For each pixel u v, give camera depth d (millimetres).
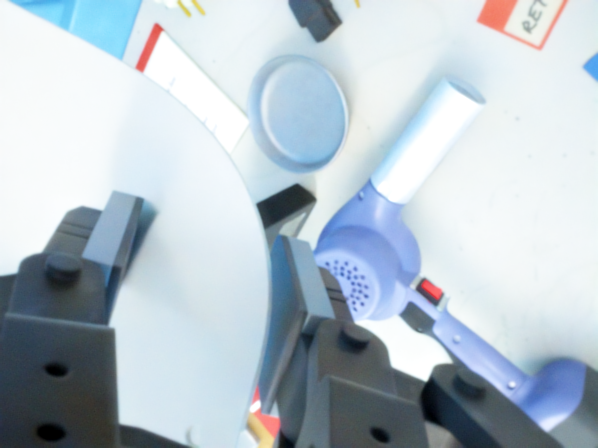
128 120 139
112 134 141
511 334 513
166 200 134
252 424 727
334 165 556
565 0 408
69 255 93
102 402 61
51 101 148
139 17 629
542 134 447
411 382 104
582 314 474
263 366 121
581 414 429
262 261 121
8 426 54
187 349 129
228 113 598
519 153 461
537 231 473
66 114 147
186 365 129
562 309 482
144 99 137
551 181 455
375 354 98
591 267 459
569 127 436
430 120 441
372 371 93
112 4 597
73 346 68
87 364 66
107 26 614
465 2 447
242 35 565
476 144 477
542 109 442
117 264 101
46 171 150
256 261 122
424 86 485
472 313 527
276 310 122
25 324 68
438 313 472
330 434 68
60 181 148
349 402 75
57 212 149
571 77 424
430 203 515
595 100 421
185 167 131
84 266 95
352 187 553
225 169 126
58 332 69
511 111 454
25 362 63
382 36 491
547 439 91
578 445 436
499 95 455
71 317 81
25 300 82
